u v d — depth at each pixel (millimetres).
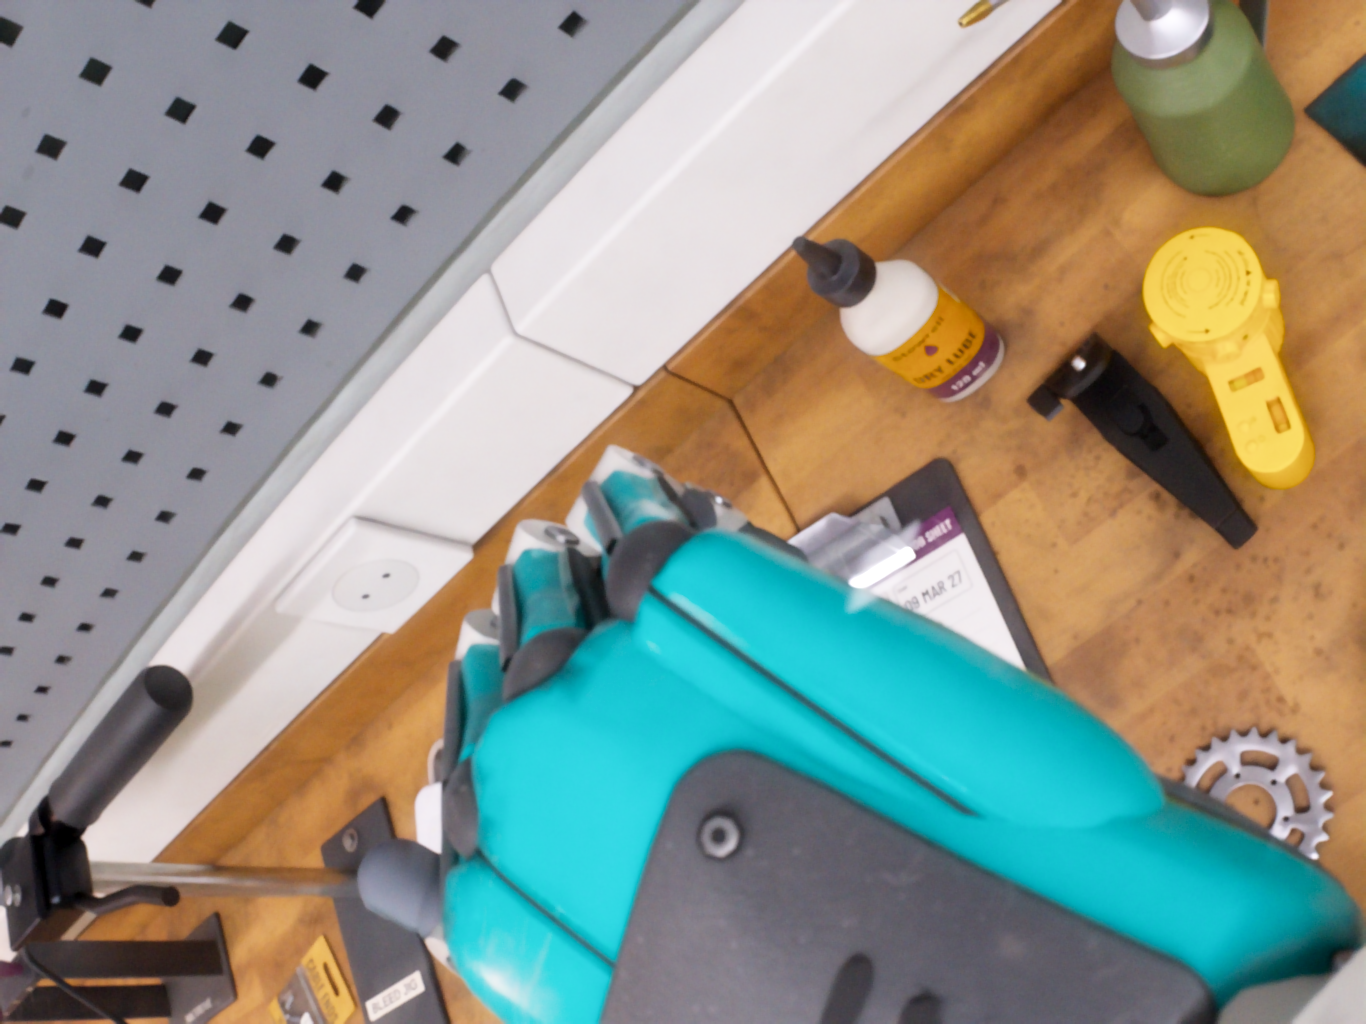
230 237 456
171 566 611
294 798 880
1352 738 418
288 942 848
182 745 697
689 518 97
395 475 565
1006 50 530
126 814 745
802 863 73
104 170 405
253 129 419
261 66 399
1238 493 473
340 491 582
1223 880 65
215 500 583
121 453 528
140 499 559
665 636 84
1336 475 445
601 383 568
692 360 631
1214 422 486
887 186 574
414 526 605
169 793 742
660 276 521
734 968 73
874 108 483
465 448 569
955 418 575
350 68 415
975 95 541
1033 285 562
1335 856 411
